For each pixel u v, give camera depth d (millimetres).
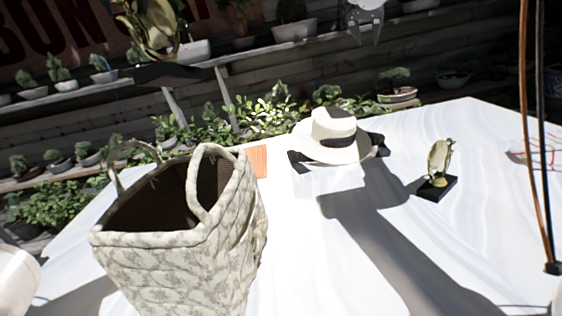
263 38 1856
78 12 1692
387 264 572
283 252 663
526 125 253
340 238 665
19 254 436
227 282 472
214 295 460
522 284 479
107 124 2095
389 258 584
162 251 423
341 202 791
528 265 508
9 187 1934
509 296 466
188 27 1654
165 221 674
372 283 540
